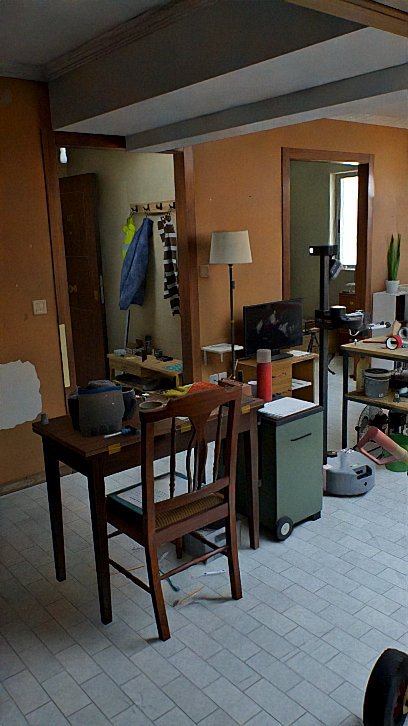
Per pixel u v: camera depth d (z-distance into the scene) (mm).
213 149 4220
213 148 4219
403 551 2822
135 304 5226
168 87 2588
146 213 5022
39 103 3385
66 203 5581
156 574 2232
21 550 2959
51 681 2088
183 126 3302
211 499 2429
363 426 4017
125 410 2547
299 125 4728
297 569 2707
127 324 5531
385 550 2836
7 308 3444
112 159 5308
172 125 3373
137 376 5478
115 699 1997
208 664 2141
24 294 3496
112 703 1981
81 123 3257
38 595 2586
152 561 2215
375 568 2692
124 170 5192
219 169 4282
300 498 3028
